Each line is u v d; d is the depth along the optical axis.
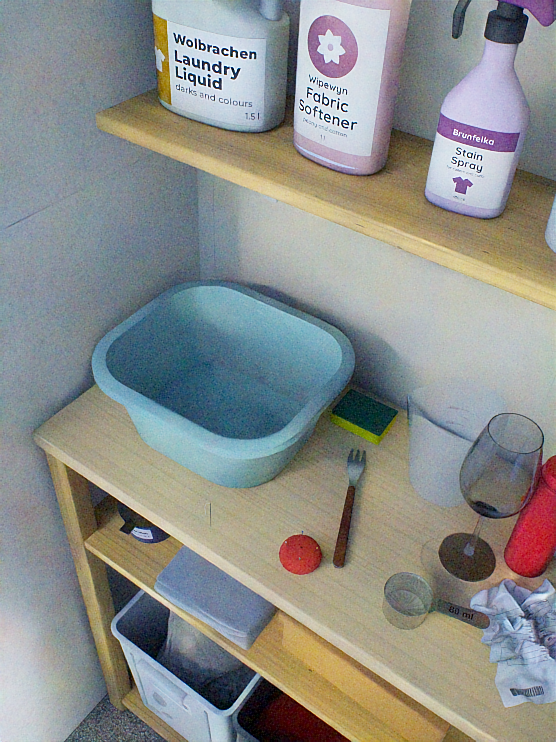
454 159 0.697
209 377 1.117
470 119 0.667
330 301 1.097
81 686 1.530
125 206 1.014
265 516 0.936
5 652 1.239
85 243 0.980
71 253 0.966
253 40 0.772
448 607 0.814
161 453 1.000
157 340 1.055
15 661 1.277
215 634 1.075
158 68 0.856
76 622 1.397
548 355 0.923
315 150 0.785
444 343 1.012
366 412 1.049
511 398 0.995
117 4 0.855
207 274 1.232
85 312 1.039
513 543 0.873
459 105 0.668
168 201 1.088
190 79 0.828
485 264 0.668
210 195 1.126
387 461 1.013
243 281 1.188
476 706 0.769
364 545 0.910
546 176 0.801
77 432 1.028
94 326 1.069
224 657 1.421
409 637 0.823
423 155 0.824
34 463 1.088
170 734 1.536
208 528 0.919
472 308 0.953
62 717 1.518
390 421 1.039
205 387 1.100
